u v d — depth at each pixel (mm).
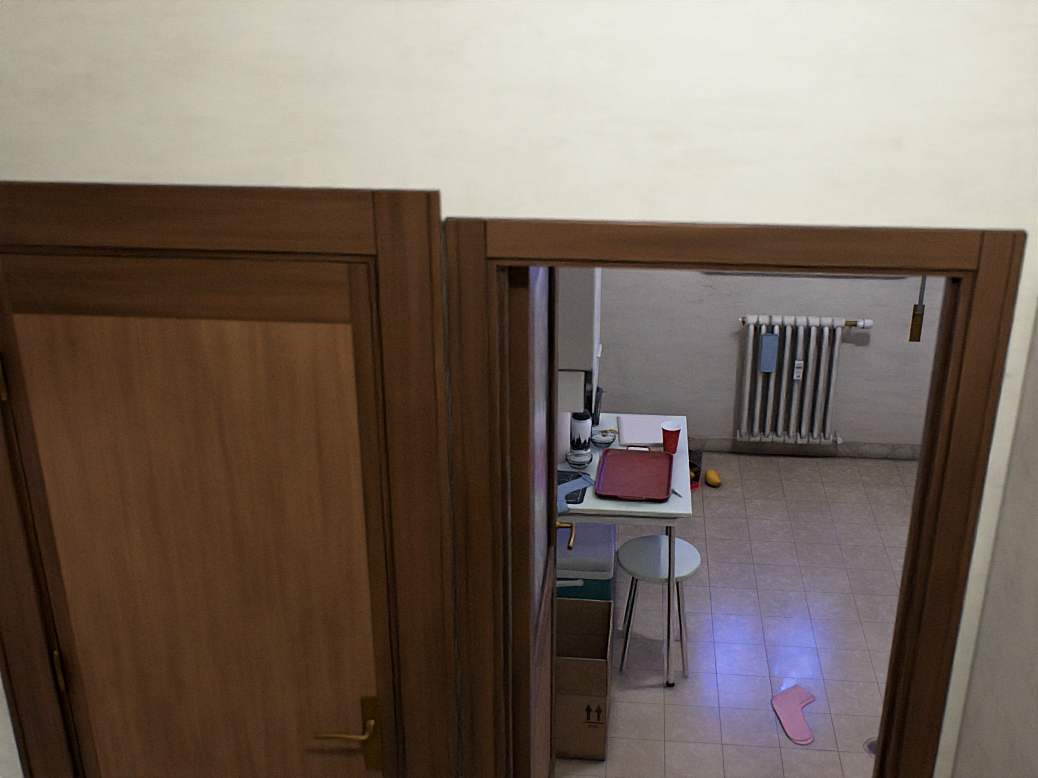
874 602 4947
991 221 2110
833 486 5875
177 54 2127
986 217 2108
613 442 4613
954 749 2583
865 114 2056
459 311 2260
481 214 2194
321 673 2664
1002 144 2055
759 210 2142
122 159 2217
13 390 2441
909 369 5947
